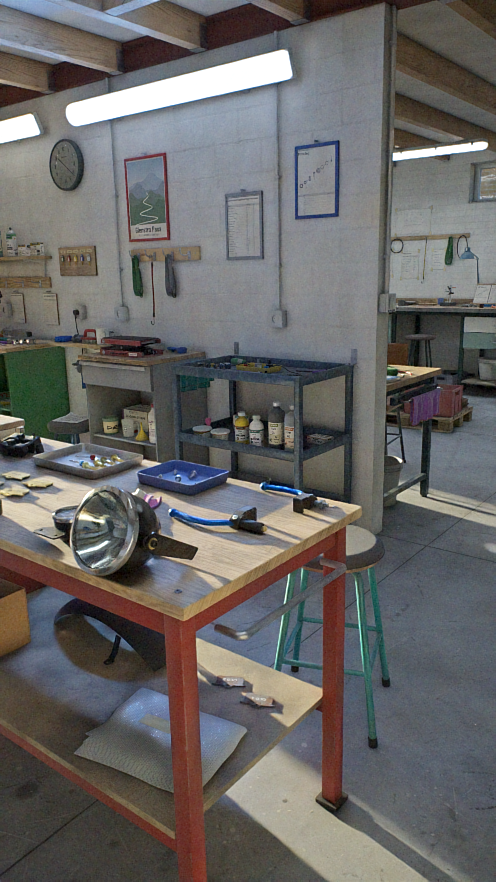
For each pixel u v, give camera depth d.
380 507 3.510
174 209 3.815
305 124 3.214
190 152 3.663
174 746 1.242
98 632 2.030
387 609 2.745
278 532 1.428
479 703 2.147
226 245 3.630
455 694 2.194
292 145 3.279
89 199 4.217
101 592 1.289
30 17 3.326
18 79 3.980
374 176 3.059
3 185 4.711
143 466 1.931
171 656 1.192
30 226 4.624
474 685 2.239
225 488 1.722
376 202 3.079
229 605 1.275
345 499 3.421
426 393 3.639
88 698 1.717
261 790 1.809
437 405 3.751
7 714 1.662
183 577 1.229
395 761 1.904
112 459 1.964
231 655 1.894
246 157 3.453
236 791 1.808
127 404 4.215
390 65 2.978
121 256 4.150
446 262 7.523
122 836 1.672
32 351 4.480
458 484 4.278
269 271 3.512
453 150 6.212
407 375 3.670
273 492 1.683
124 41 3.758
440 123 5.647
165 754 1.474
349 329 3.299
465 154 7.201
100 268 4.287
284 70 3.093
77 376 4.654
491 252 7.248
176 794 1.269
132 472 1.876
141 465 1.942
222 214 3.619
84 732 1.591
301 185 3.284
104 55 3.692
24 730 1.603
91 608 1.941
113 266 4.211
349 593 2.886
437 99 5.243
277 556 1.316
